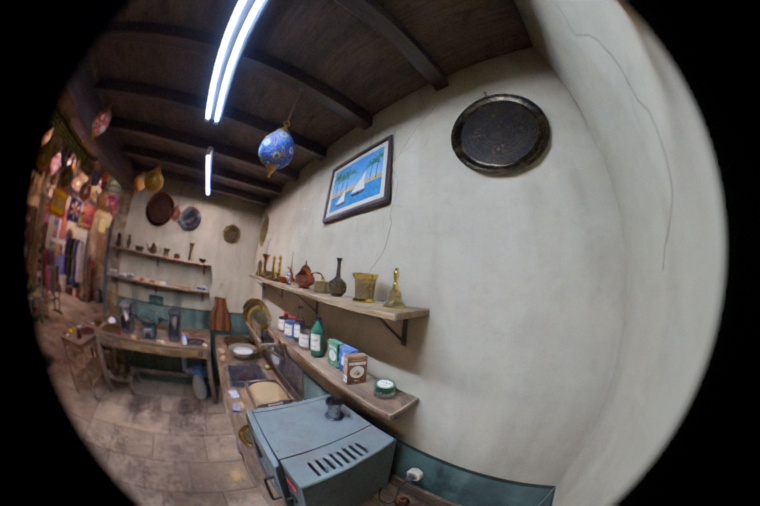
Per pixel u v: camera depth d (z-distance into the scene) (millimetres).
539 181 463
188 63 450
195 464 498
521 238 495
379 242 912
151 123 737
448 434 491
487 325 523
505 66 528
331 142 1460
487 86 600
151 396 905
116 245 1055
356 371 719
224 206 2431
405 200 844
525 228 489
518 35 385
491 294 536
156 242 1633
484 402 454
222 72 540
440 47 596
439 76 698
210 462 631
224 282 2386
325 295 895
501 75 548
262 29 449
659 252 99
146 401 768
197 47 345
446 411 530
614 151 215
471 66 658
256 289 2490
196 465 494
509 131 533
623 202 232
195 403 1328
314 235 1383
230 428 1232
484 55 572
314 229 1399
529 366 397
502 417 395
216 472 555
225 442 988
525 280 468
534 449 268
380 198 904
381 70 787
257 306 1717
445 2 347
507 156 538
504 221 540
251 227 2750
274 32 487
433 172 761
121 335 818
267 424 526
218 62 452
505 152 544
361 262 976
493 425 402
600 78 131
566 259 387
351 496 358
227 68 508
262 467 448
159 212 1658
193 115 882
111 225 2296
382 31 491
